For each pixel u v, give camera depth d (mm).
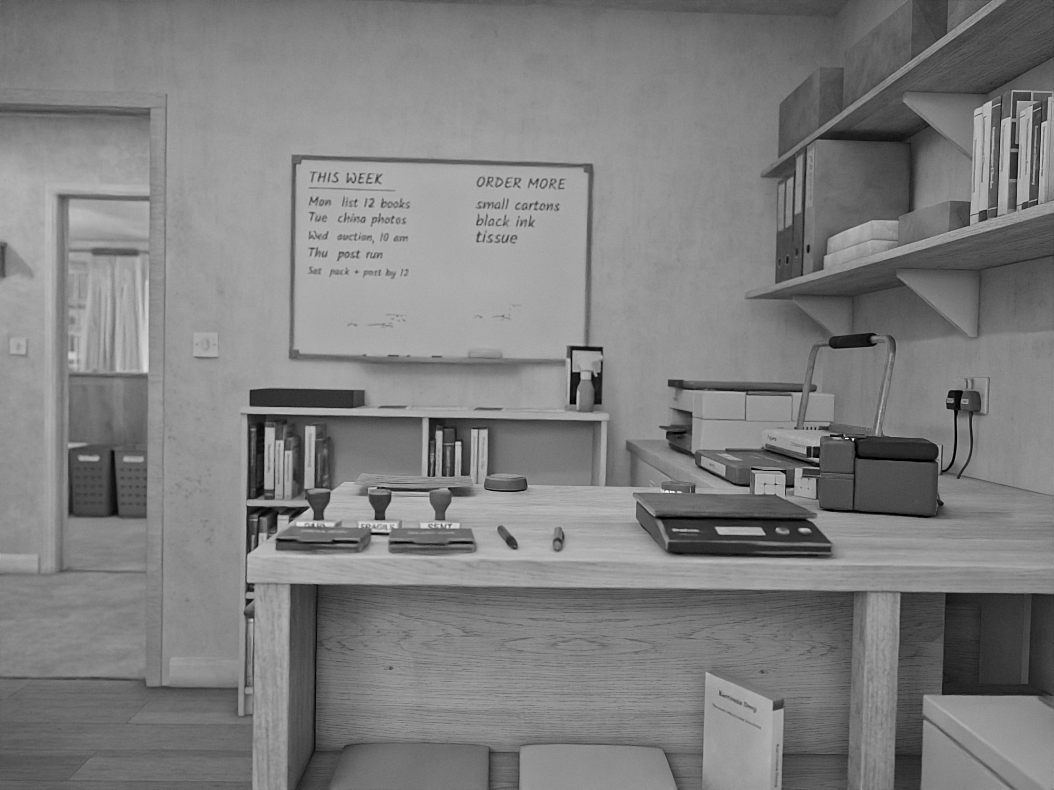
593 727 1451
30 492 4599
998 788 928
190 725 2725
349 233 3016
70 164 4550
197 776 2390
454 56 3020
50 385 4572
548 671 1445
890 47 2081
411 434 3034
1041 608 1839
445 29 3016
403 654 1437
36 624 3726
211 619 3056
